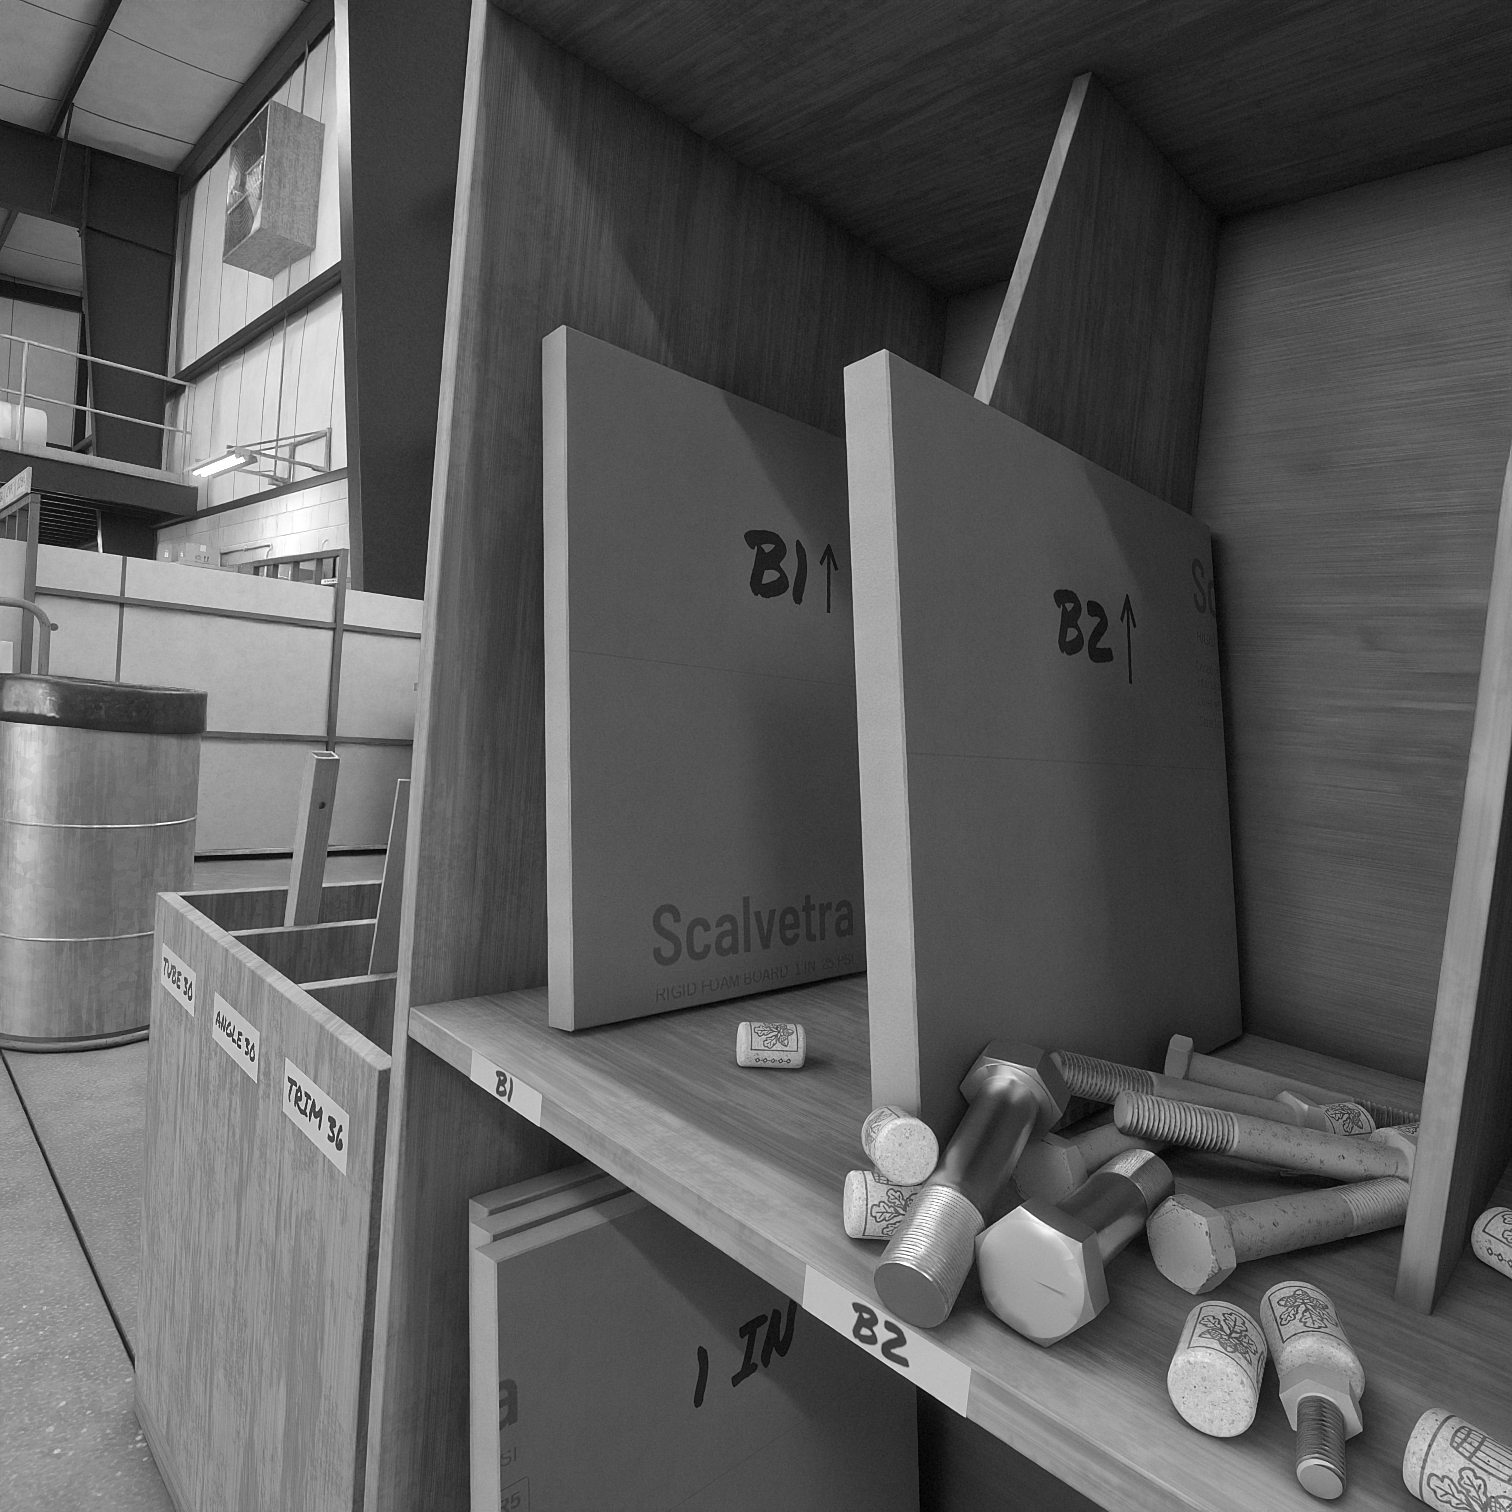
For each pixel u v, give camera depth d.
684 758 0.621
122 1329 1.238
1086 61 0.550
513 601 0.598
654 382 0.622
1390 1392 0.299
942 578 0.430
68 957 2.058
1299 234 0.668
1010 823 0.457
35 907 2.036
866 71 0.577
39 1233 1.420
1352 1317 0.339
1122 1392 0.290
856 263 0.786
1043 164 0.656
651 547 0.612
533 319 0.587
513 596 0.597
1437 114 0.562
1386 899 0.621
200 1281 0.923
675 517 0.628
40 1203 1.498
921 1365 0.310
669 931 0.603
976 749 0.440
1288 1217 0.369
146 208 11.281
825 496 0.739
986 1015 0.431
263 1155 0.804
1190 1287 0.345
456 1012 0.574
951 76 0.574
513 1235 0.581
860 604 0.419
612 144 0.613
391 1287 0.586
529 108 0.570
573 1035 0.554
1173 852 0.593
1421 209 0.616
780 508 0.702
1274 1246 0.361
